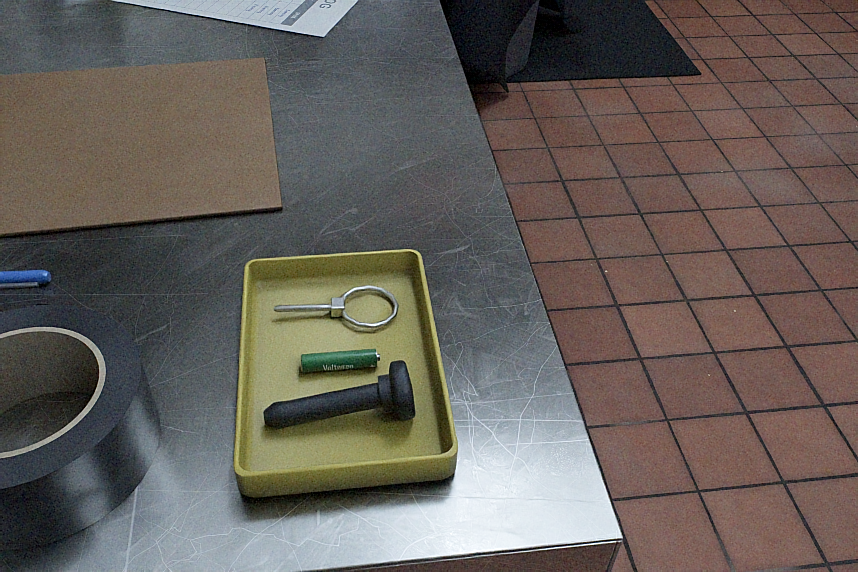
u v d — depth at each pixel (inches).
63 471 13.90
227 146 24.50
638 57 104.60
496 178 23.89
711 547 53.23
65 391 17.45
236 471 15.09
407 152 24.78
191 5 32.12
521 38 96.41
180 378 17.84
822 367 65.41
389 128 25.78
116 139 24.62
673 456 58.55
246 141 24.73
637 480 56.94
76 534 14.98
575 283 72.19
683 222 79.24
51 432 16.66
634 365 65.04
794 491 56.60
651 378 64.06
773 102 97.31
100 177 23.13
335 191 23.15
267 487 15.32
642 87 99.23
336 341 18.61
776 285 72.69
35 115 25.51
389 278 20.26
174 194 22.62
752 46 108.40
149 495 15.62
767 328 68.58
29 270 19.86
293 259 19.62
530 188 82.82
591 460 16.53
